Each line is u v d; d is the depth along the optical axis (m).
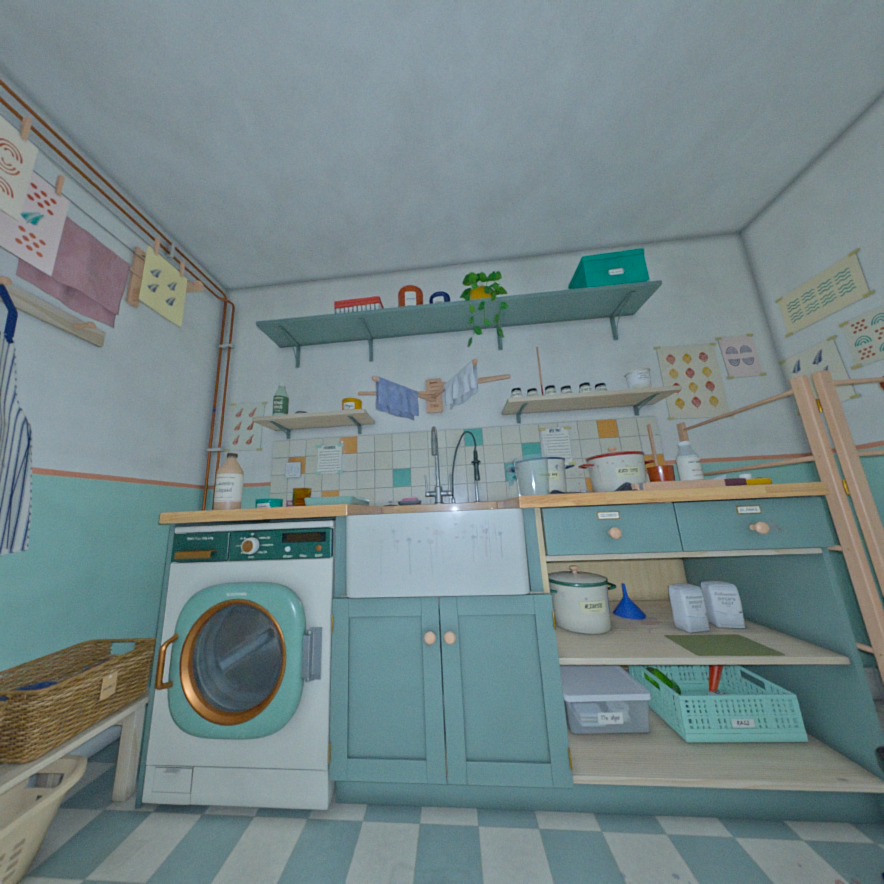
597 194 1.449
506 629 0.878
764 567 1.016
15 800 0.817
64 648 1.049
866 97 1.137
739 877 0.665
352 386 1.729
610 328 1.652
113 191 1.279
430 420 1.644
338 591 0.956
